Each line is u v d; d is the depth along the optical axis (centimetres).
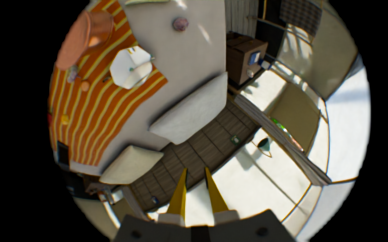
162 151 85.4
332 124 67.5
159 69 36.6
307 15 32.7
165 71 39.3
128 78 24.2
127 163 42.4
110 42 15.0
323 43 46.6
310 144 68.8
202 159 79.4
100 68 17.3
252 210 57.8
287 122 85.6
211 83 58.1
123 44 19.1
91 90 17.8
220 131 89.3
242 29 114.4
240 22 101.5
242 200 65.4
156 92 43.3
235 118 93.5
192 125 62.1
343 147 32.1
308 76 106.1
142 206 56.3
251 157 83.9
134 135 49.0
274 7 69.9
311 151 70.8
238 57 78.9
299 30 69.1
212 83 58.2
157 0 14.0
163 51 32.1
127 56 19.5
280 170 72.3
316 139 76.1
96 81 18.2
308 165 47.4
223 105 77.1
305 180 57.9
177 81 47.9
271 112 97.0
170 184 70.2
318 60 72.2
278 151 81.4
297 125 82.2
